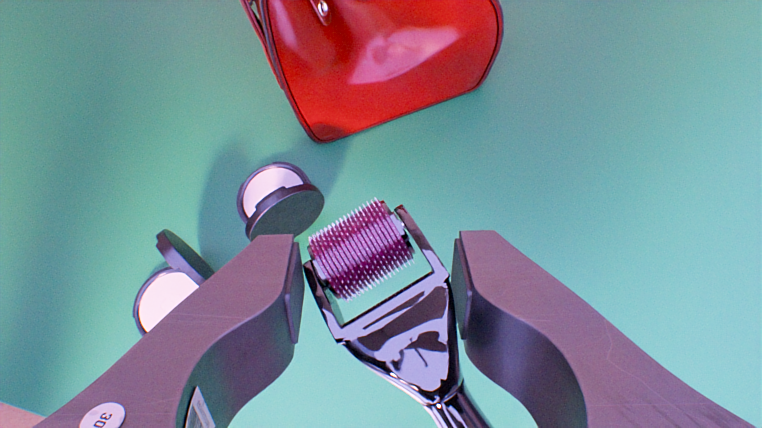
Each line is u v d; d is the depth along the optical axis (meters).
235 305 0.101
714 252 0.424
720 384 0.388
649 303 0.416
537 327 0.095
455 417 0.109
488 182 0.475
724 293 0.411
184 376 0.087
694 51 0.494
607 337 0.093
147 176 0.530
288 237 0.120
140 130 0.553
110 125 0.561
